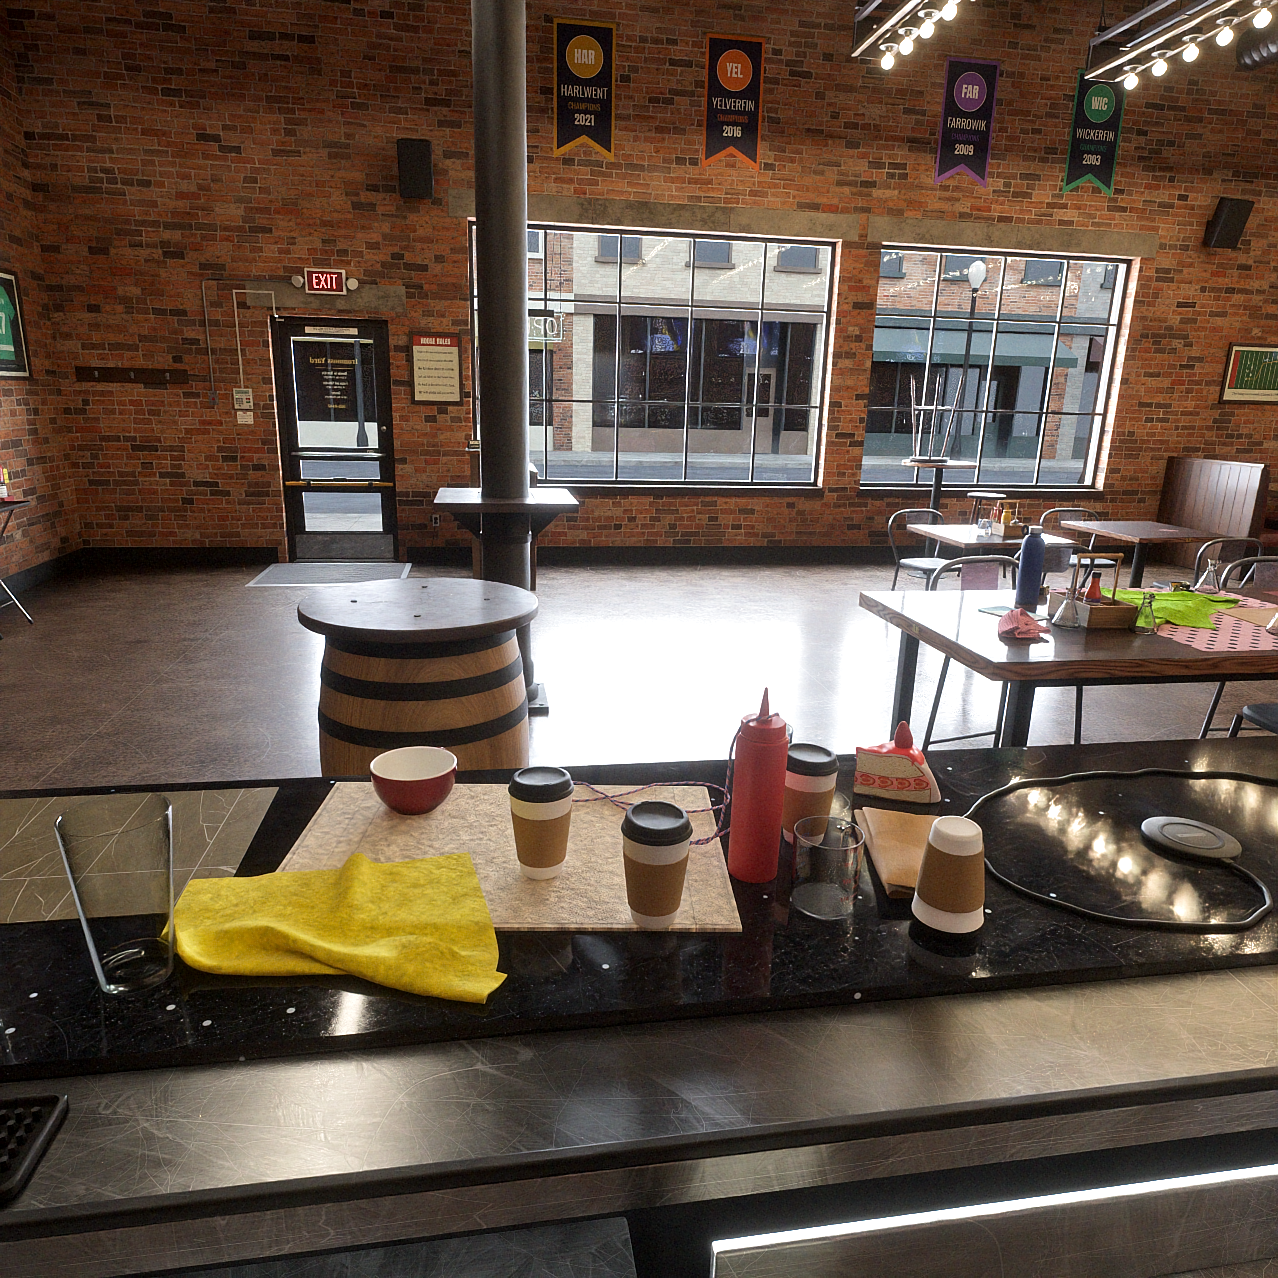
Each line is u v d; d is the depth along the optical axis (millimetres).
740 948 809
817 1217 997
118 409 7557
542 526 4426
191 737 4045
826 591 7521
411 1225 575
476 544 7071
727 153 7783
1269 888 935
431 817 1033
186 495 7829
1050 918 869
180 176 7178
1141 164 8445
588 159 7641
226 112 7113
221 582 7248
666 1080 669
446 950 767
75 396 7477
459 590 2885
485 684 2590
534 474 7005
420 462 8083
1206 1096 665
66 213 7117
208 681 4817
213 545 7978
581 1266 752
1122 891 921
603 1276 744
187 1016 703
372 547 8340
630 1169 593
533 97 7445
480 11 3723
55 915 829
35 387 7025
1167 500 9321
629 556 8637
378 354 7900
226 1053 675
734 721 4428
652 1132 621
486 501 4083
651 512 8561
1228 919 876
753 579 7942
